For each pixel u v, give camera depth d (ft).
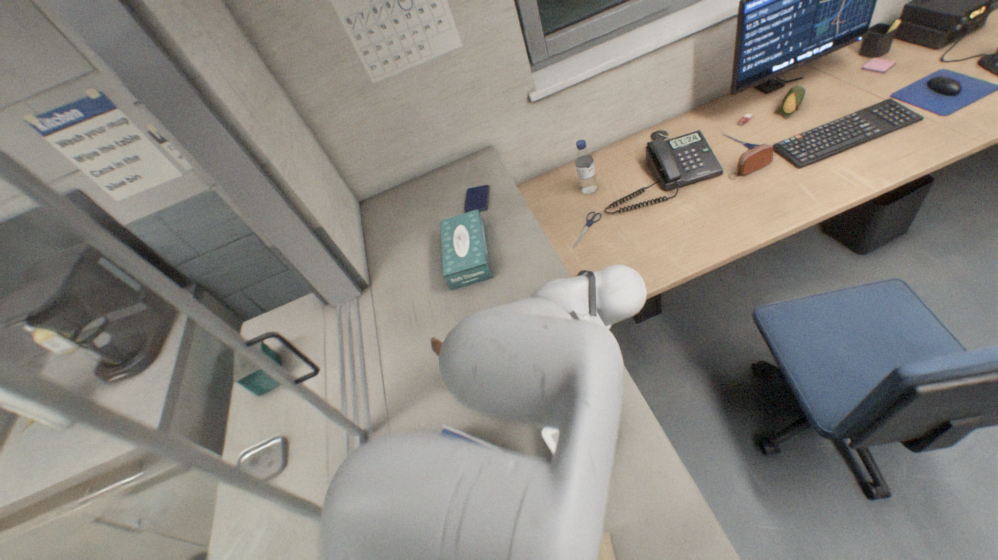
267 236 3.556
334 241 3.871
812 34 4.990
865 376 4.115
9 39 3.502
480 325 1.139
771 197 4.629
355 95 4.549
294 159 3.772
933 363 2.768
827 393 4.119
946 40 5.374
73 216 1.661
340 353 3.825
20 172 1.533
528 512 0.799
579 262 4.736
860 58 5.737
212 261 5.268
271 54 4.095
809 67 5.894
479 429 3.066
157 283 1.931
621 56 5.121
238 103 3.139
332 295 4.148
